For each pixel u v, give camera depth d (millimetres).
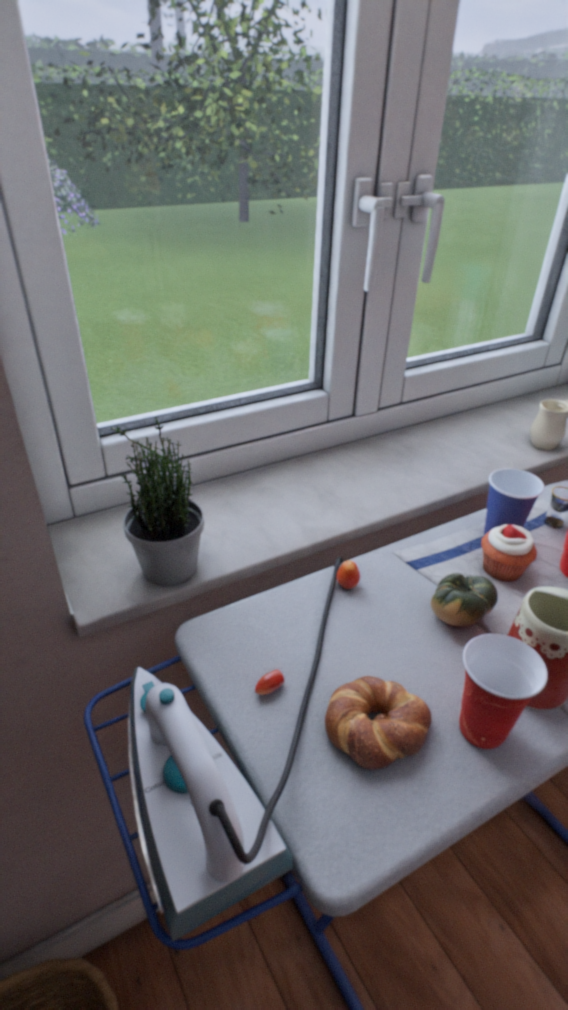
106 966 1177
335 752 616
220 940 1219
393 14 756
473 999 1150
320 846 539
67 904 1088
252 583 880
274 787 584
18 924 1041
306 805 570
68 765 886
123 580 790
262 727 638
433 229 895
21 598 689
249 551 846
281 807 567
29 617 708
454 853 1373
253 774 596
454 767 606
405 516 943
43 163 649
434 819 562
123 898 1170
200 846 494
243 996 1145
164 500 742
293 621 766
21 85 605
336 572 827
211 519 906
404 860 533
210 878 474
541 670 580
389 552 886
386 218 893
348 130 804
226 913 1259
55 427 818
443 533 927
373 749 587
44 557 675
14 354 733
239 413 959
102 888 1121
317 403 1027
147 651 842
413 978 1174
